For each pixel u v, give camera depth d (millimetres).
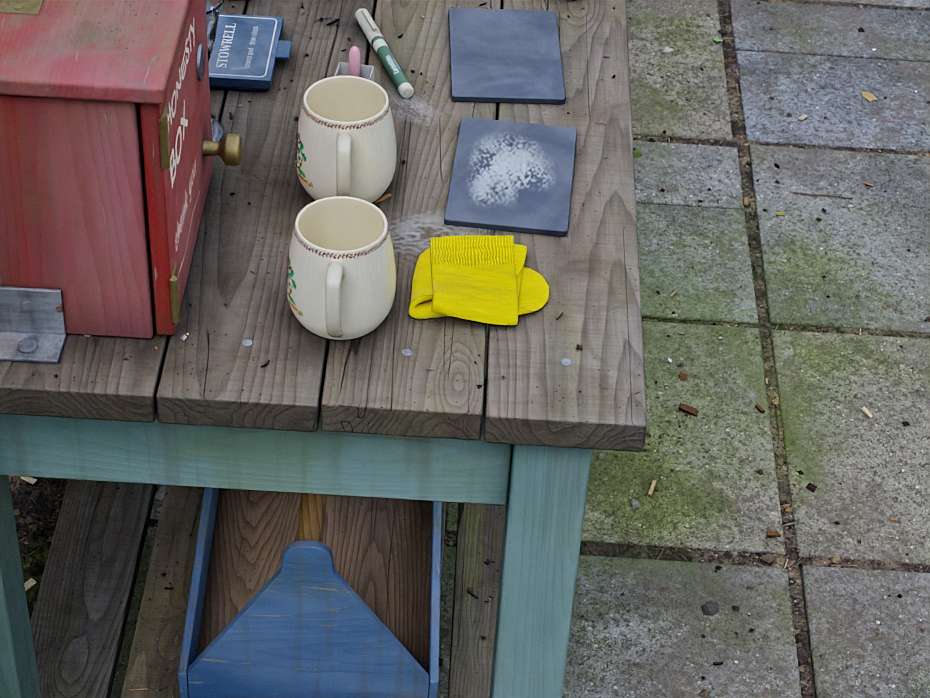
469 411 1411
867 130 3142
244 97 1702
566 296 1515
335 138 1531
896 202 2994
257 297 1497
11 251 1401
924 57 3316
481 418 1414
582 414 1414
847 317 2779
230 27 1760
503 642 1621
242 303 1490
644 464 2532
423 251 1550
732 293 2807
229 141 1536
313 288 1425
